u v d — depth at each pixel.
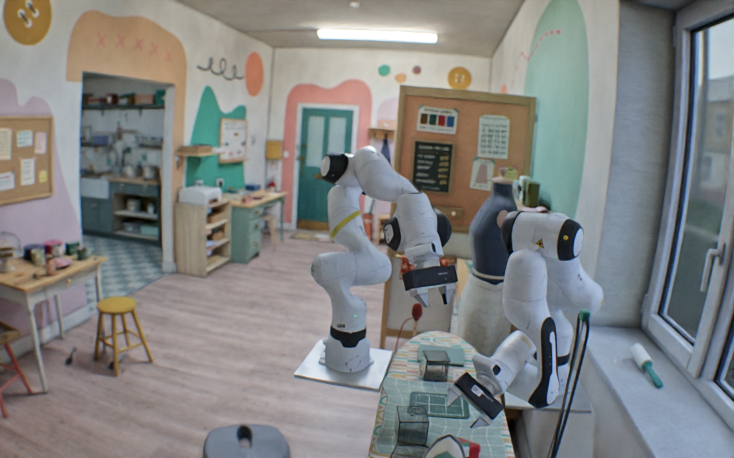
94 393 2.464
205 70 5.162
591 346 1.515
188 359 3.117
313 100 7.231
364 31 5.666
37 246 2.679
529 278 1.045
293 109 7.301
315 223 7.547
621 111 1.567
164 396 2.600
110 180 5.838
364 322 1.475
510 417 2.545
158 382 2.746
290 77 7.225
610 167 1.608
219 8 4.686
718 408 1.018
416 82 6.953
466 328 2.061
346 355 1.453
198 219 4.824
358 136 7.218
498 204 1.960
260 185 6.750
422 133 3.217
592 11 1.830
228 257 5.514
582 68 2.008
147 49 3.969
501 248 1.974
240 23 5.460
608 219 1.638
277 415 2.589
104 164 6.498
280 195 6.458
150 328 3.517
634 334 1.616
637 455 1.034
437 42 6.077
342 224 1.475
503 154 3.153
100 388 2.534
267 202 6.033
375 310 4.440
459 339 1.795
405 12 4.645
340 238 1.487
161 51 4.207
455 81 6.863
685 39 1.388
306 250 6.460
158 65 4.201
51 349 2.861
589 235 1.790
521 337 1.131
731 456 0.820
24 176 2.674
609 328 1.680
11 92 2.452
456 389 1.059
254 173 7.071
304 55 7.136
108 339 3.201
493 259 2.000
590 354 1.473
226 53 5.622
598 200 1.714
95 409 2.306
